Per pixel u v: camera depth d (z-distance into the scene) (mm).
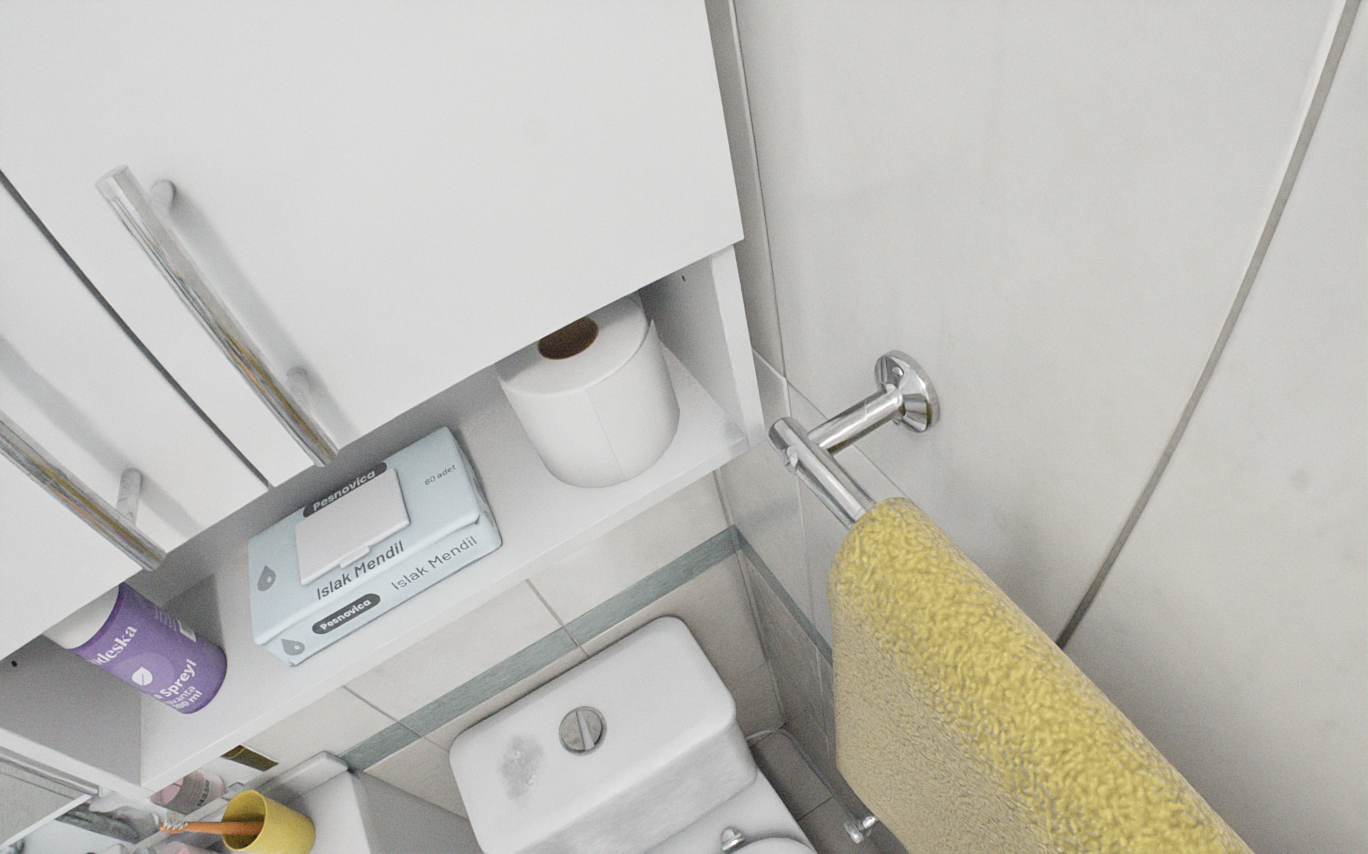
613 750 787
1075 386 222
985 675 218
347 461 499
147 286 204
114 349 208
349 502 439
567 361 424
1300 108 112
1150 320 179
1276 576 174
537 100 251
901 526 256
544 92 250
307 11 185
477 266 282
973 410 287
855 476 445
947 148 219
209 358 235
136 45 160
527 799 756
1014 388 254
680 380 539
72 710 334
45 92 150
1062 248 197
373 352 278
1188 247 155
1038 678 207
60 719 321
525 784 769
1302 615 169
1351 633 154
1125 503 225
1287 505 161
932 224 248
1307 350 137
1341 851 183
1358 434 133
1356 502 140
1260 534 174
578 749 785
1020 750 205
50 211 170
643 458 472
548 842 762
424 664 721
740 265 436
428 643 704
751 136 336
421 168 242
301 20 185
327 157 219
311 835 676
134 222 160
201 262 212
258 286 231
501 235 280
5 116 146
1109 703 207
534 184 273
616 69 260
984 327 252
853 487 283
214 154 194
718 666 1131
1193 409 181
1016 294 227
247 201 211
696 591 938
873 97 237
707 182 320
